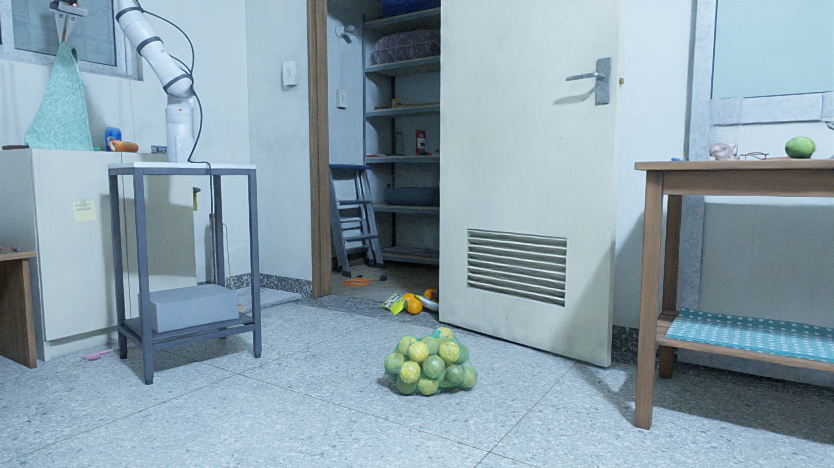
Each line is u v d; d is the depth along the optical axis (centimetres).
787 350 131.0
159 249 224.1
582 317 188.2
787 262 170.3
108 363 190.5
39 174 184.9
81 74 232.9
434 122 410.3
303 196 291.5
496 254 230.5
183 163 172.3
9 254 175.7
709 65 176.2
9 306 189.9
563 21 185.4
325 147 292.0
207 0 283.3
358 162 399.0
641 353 139.3
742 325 153.1
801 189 118.3
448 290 236.6
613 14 172.0
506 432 139.1
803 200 166.6
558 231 192.9
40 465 122.9
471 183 222.1
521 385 170.7
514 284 211.1
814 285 166.9
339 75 374.4
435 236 419.0
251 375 179.0
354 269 386.9
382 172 425.5
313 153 284.4
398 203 395.4
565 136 188.0
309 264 293.6
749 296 176.9
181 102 187.4
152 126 261.6
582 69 181.4
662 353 176.6
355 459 125.7
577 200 186.3
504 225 210.9
